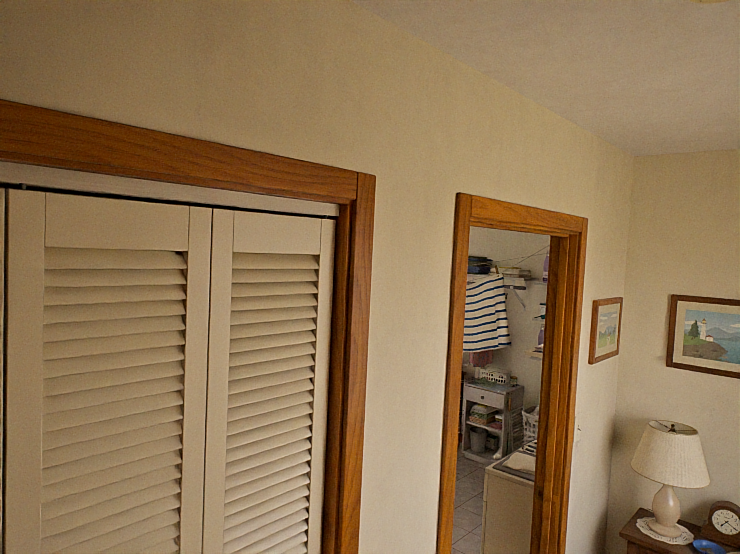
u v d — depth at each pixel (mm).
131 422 825
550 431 2130
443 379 1417
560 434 2114
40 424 722
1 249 674
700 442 2207
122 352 814
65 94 689
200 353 898
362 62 1098
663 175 2445
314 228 1072
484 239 5131
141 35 757
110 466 800
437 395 1400
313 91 1005
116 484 819
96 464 788
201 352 899
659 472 2176
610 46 1229
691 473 2140
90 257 766
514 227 1729
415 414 1331
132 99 754
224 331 930
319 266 1091
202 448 914
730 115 1754
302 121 990
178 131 809
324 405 1129
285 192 972
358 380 1138
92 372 783
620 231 2459
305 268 1065
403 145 1219
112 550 820
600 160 2193
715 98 1580
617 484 2594
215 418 929
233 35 868
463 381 5159
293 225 1031
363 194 1108
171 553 898
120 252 803
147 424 839
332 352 1135
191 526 909
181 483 890
